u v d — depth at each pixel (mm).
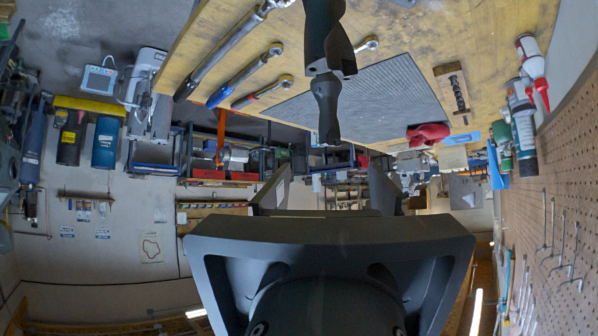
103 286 2137
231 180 3514
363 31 300
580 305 102
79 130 2010
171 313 2797
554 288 228
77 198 2017
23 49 763
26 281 1141
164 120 1521
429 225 68
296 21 280
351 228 72
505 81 391
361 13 262
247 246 67
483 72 372
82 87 1032
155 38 1332
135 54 1453
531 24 196
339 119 693
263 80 446
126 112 2387
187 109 2744
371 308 53
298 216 91
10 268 899
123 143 2780
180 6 1093
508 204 1068
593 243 118
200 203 3388
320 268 65
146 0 963
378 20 273
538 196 444
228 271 86
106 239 2366
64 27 855
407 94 506
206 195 3721
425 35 293
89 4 797
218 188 3912
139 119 1371
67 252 1855
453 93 444
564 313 145
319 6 120
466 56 329
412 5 226
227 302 84
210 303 75
